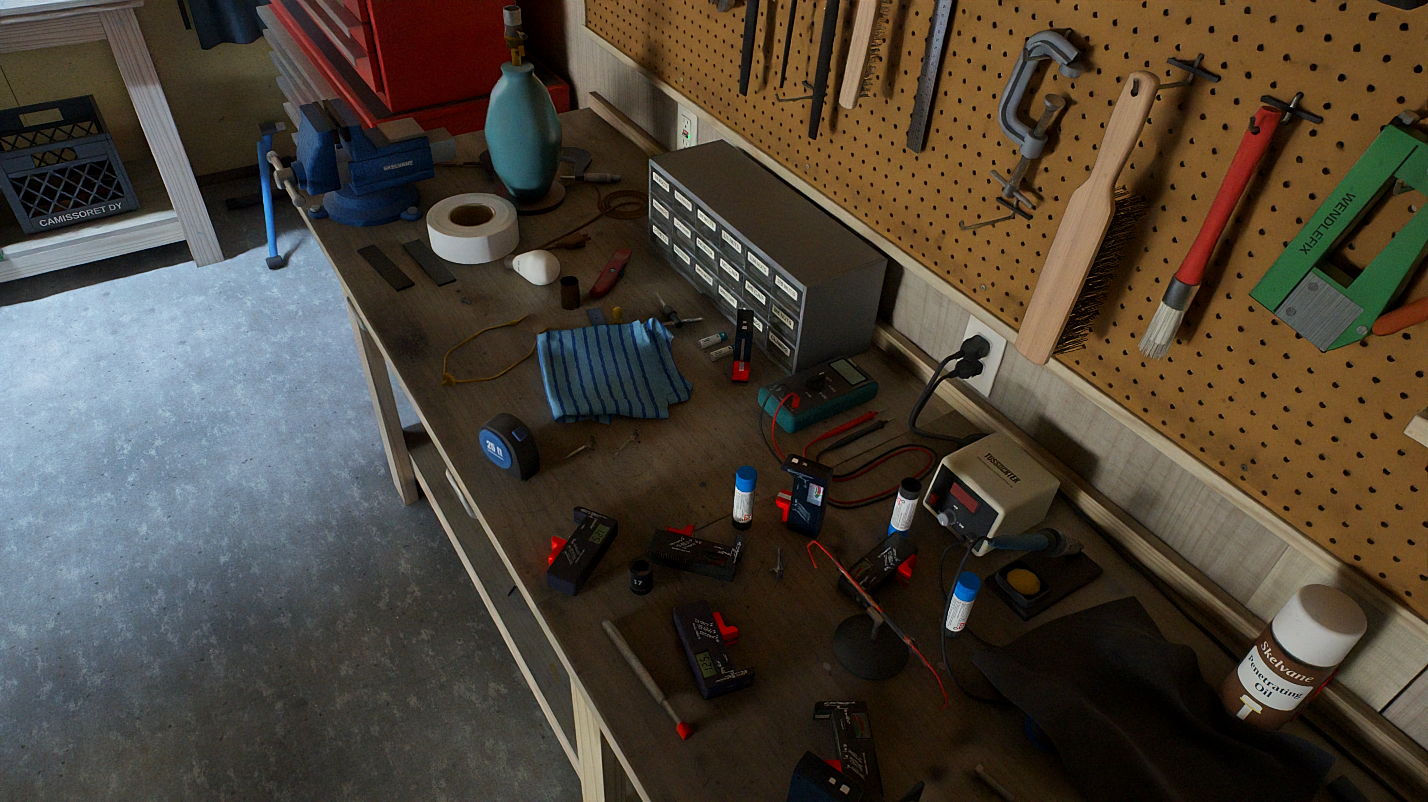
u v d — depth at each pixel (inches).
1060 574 43.94
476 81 80.09
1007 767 36.94
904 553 43.90
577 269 62.56
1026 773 36.79
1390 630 36.55
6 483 91.89
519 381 53.46
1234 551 41.47
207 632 80.12
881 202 52.61
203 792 69.64
